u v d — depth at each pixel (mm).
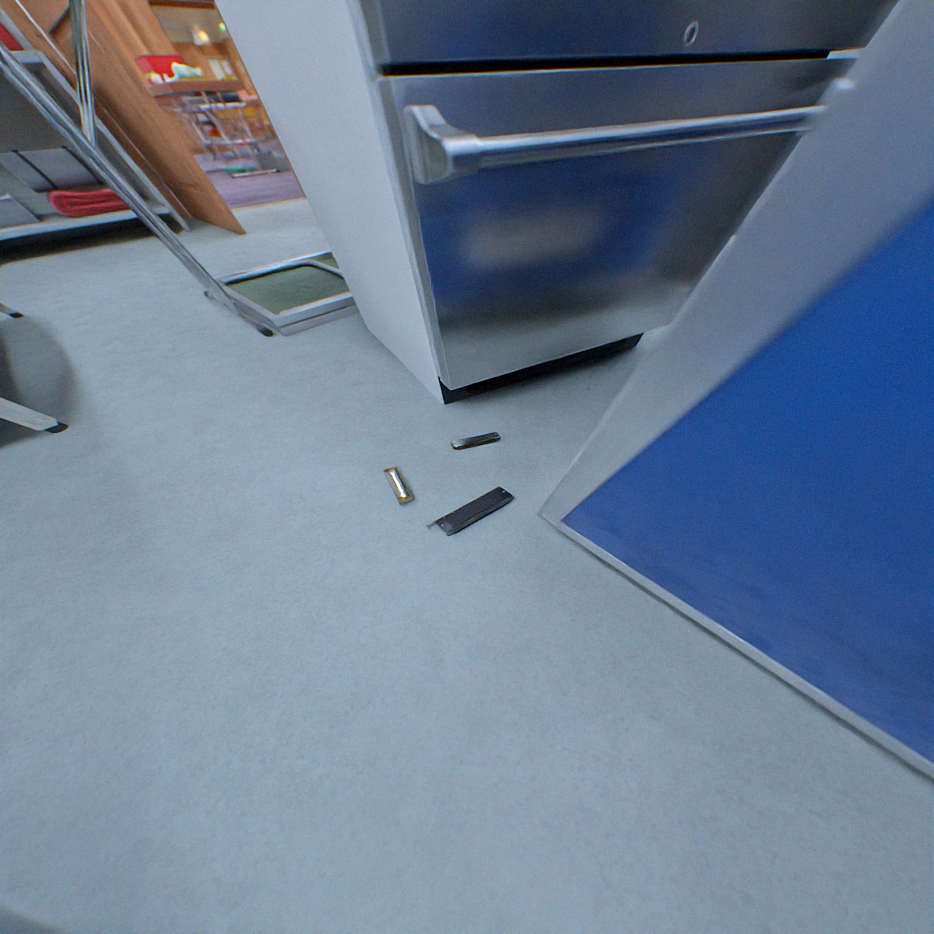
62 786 302
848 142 52
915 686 149
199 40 9035
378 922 244
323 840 272
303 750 312
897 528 97
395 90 216
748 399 97
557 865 258
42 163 1449
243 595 416
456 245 329
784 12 268
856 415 82
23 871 268
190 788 297
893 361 70
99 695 349
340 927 243
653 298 559
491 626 378
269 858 267
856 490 97
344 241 549
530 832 270
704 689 329
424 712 327
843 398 81
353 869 261
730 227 479
